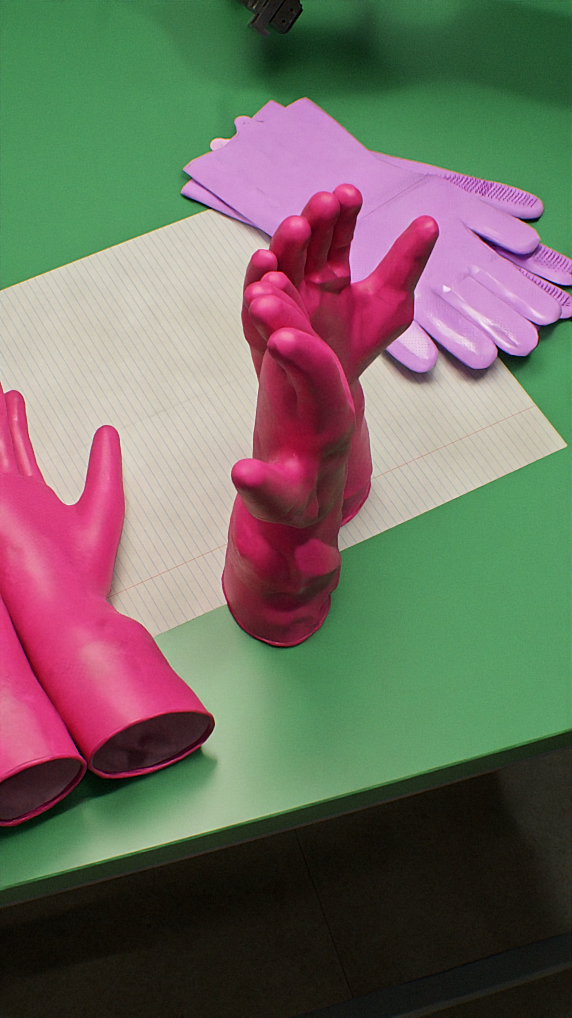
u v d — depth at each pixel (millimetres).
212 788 1080
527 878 1934
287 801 1076
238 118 1406
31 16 1506
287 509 975
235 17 1509
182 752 1086
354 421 984
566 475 1227
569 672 1134
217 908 1905
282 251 970
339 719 1110
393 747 1099
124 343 1287
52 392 1259
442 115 1440
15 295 1312
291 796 1078
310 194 1350
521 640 1147
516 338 1258
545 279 1335
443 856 1948
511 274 1292
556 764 2018
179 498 1207
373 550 1186
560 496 1216
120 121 1427
